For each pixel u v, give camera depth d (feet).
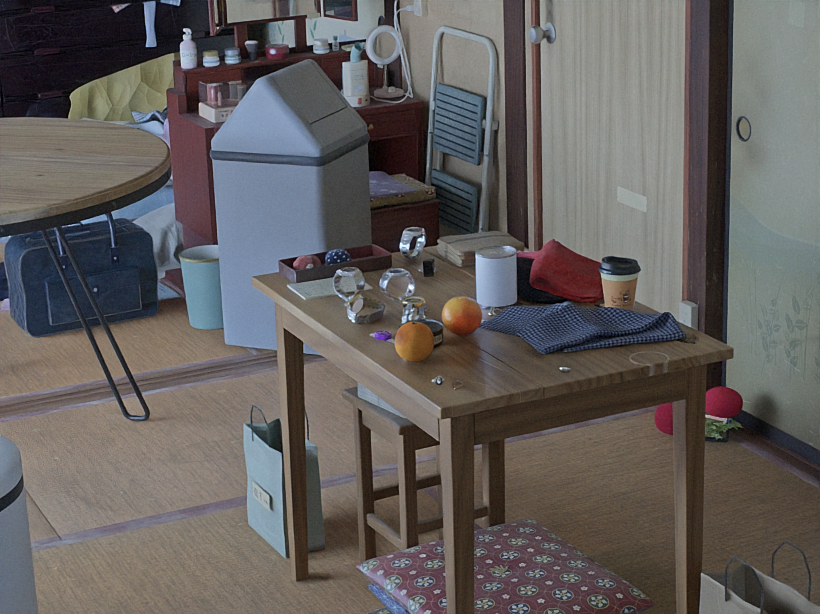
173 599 12.724
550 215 17.803
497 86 18.354
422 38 19.785
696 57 14.936
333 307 11.608
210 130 18.769
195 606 12.609
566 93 17.118
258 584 12.910
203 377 17.147
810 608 10.152
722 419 14.940
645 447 15.117
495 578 11.627
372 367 10.609
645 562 13.032
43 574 13.169
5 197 13.958
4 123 16.735
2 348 18.183
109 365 17.575
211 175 18.908
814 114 13.922
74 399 16.713
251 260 17.499
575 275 11.662
